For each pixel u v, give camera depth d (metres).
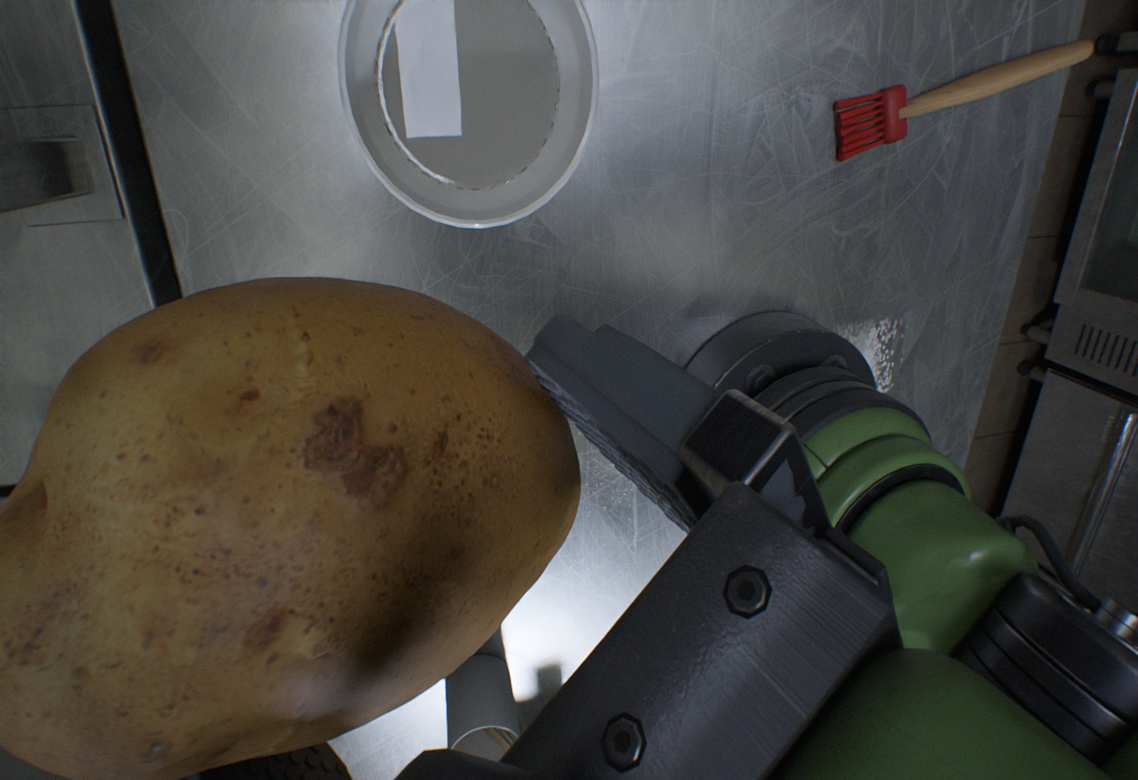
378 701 0.090
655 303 0.439
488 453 0.098
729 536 0.059
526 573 0.106
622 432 0.083
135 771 0.074
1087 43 0.420
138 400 0.074
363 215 0.371
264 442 0.077
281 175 0.351
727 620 0.055
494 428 0.101
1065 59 0.419
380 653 0.084
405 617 0.086
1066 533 1.605
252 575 0.074
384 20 0.310
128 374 0.076
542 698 0.570
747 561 0.056
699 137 0.400
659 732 0.053
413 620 0.087
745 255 0.441
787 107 0.405
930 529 0.294
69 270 0.343
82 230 0.336
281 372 0.082
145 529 0.071
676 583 0.059
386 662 0.086
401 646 0.086
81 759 0.072
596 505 0.497
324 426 0.081
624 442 0.082
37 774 0.244
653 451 0.078
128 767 0.073
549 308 0.422
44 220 0.327
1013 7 0.413
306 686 0.079
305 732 0.085
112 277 0.350
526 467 0.104
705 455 0.071
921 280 0.486
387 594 0.083
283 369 0.082
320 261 0.375
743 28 0.379
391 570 0.083
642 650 0.057
